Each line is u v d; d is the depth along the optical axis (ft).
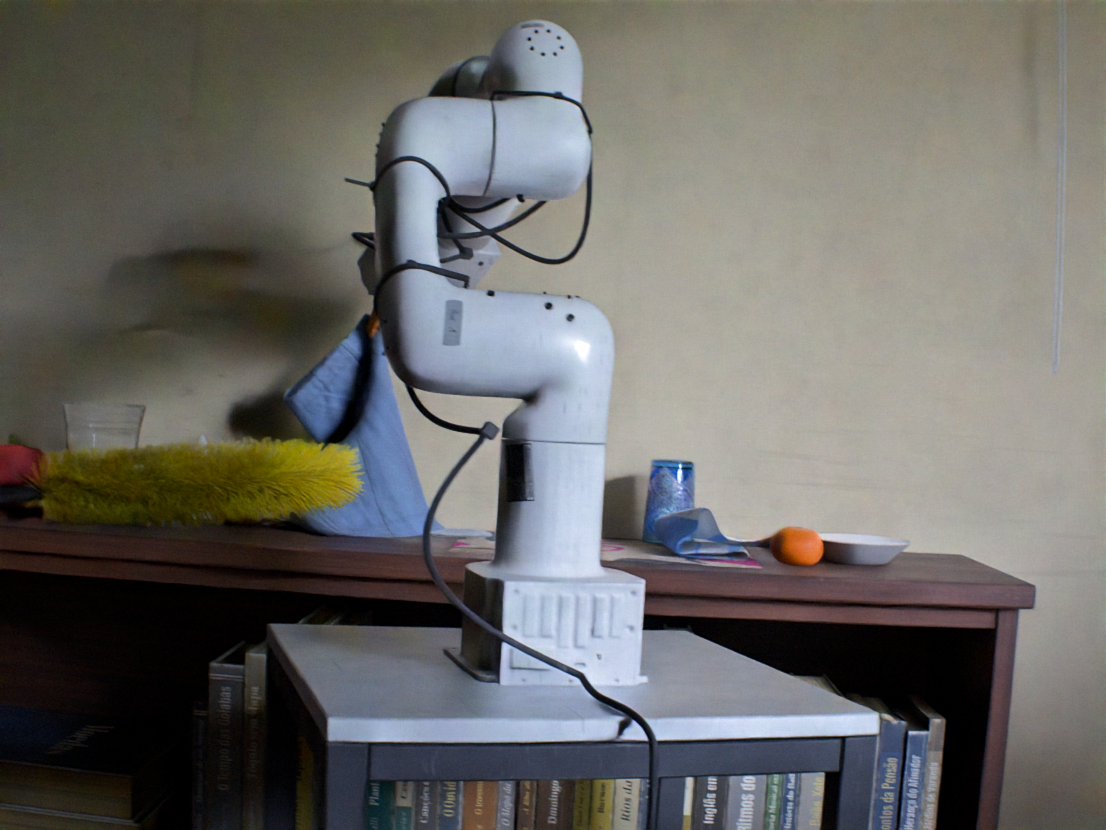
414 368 3.775
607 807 4.962
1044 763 5.847
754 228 5.847
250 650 5.037
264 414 5.903
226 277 5.899
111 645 5.848
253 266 5.896
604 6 5.849
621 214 5.859
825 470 5.854
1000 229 5.824
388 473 5.408
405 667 3.828
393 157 4.032
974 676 5.045
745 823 4.955
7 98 5.912
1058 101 5.810
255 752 4.983
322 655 3.921
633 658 3.751
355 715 3.214
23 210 5.916
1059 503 5.833
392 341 3.792
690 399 5.862
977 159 5.822
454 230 5.068
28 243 5.917
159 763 5.293
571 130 4.195
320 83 5.880
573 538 3.833
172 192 5.900
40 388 5.924
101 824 4.955
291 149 5.886
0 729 5.393
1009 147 5.818
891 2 5.822
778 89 5.838
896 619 4.831
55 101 5.907
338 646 4.077
